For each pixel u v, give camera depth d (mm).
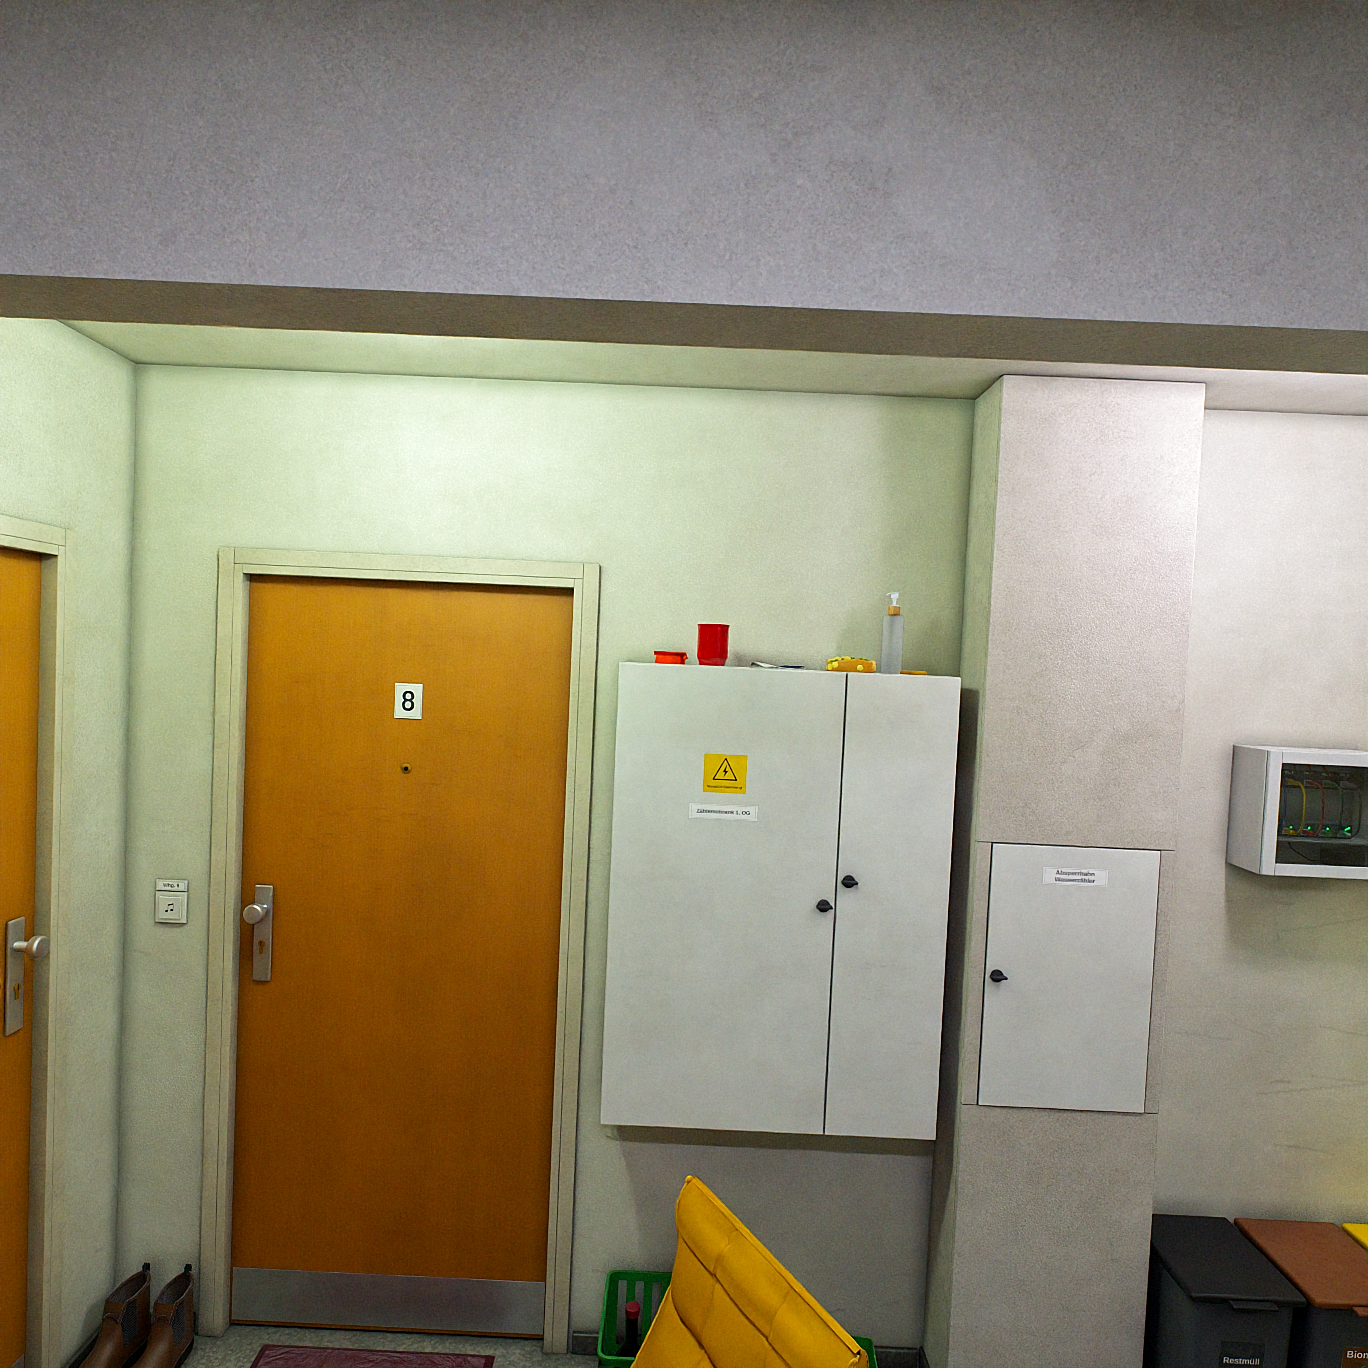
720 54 717
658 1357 1740
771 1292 1568
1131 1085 2055
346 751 2274
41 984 1992
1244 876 2240
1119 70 715
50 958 1991
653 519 2222
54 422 1945
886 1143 2271
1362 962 2245
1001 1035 2053
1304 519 2208
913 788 2055
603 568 2227
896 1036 2075
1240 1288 1971
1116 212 719
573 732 2230
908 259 722
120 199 725
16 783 1915
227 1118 2272
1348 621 2216
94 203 725
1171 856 2040
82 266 727
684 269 723
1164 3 713
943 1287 2140
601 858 2252
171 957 2270
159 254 726
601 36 718
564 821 2276
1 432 1798
